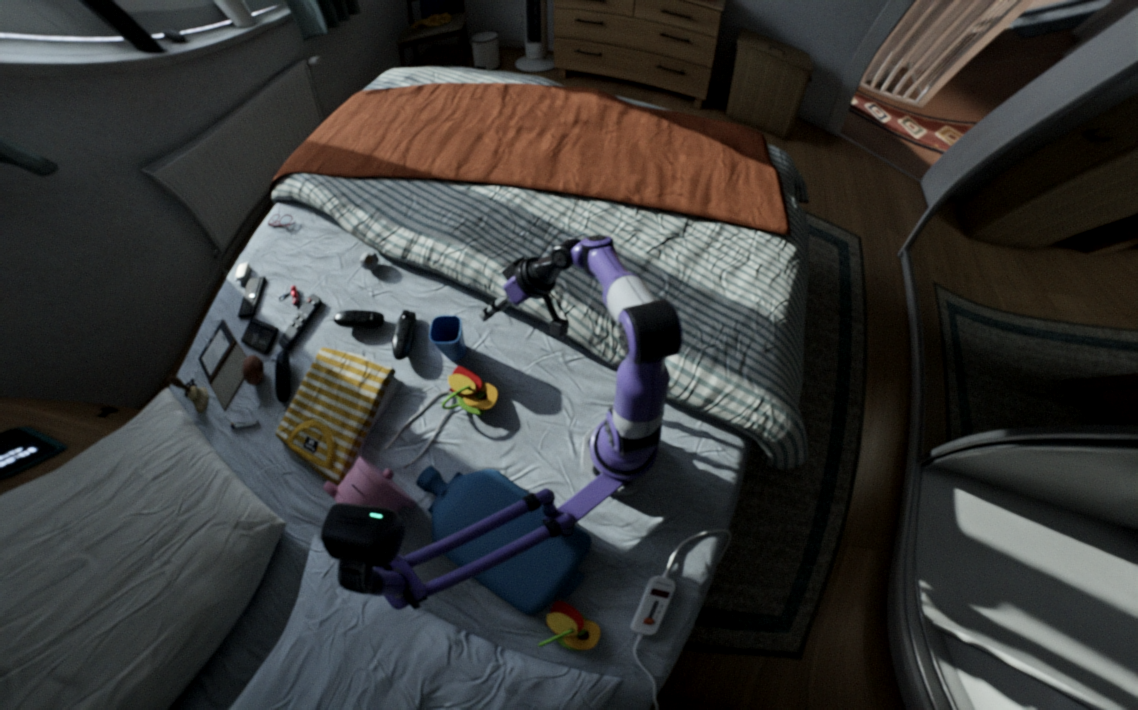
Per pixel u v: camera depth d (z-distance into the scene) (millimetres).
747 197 1112
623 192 1112
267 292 1078
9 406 936
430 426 908
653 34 1971
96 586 597
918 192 2192
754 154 1256
